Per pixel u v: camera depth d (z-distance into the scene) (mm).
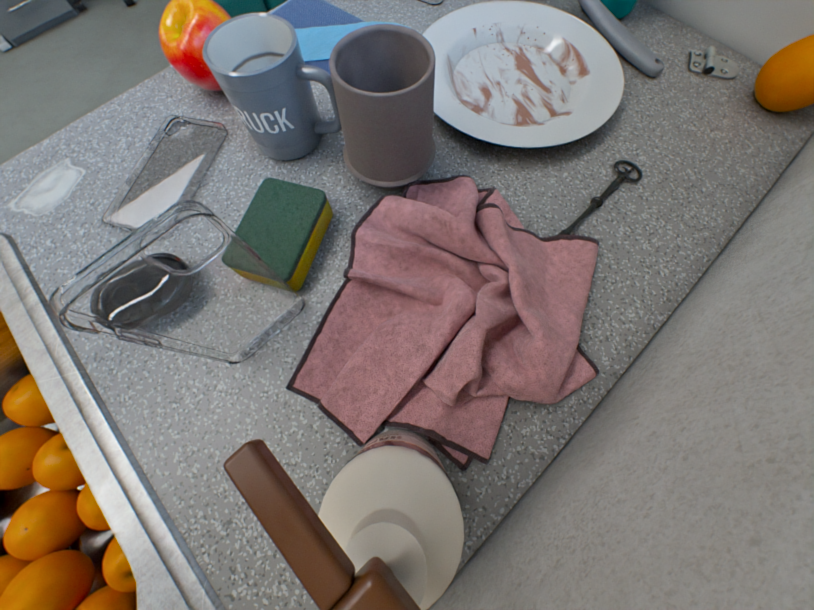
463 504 225
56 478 329
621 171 313
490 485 229
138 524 221
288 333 268
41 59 1742
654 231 295
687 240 292
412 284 264
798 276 178
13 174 329
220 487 230
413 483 129
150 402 251
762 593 85
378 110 217
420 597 97
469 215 260
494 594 171
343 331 265
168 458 237
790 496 98
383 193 313
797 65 299
